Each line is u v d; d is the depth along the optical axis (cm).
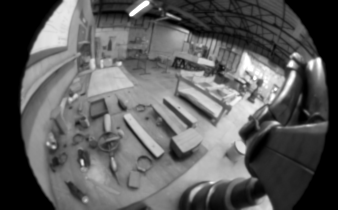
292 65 10.3
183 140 35.6
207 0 188.4
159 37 584.4
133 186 20.4
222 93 315.5
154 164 30.5
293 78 9.9
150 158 31.1
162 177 27.0
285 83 12.7
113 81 74.1
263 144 7.8
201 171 102.0
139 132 38.3
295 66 9.0
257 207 39.7
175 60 508.4
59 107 20.8
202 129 166.5
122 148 32.1
